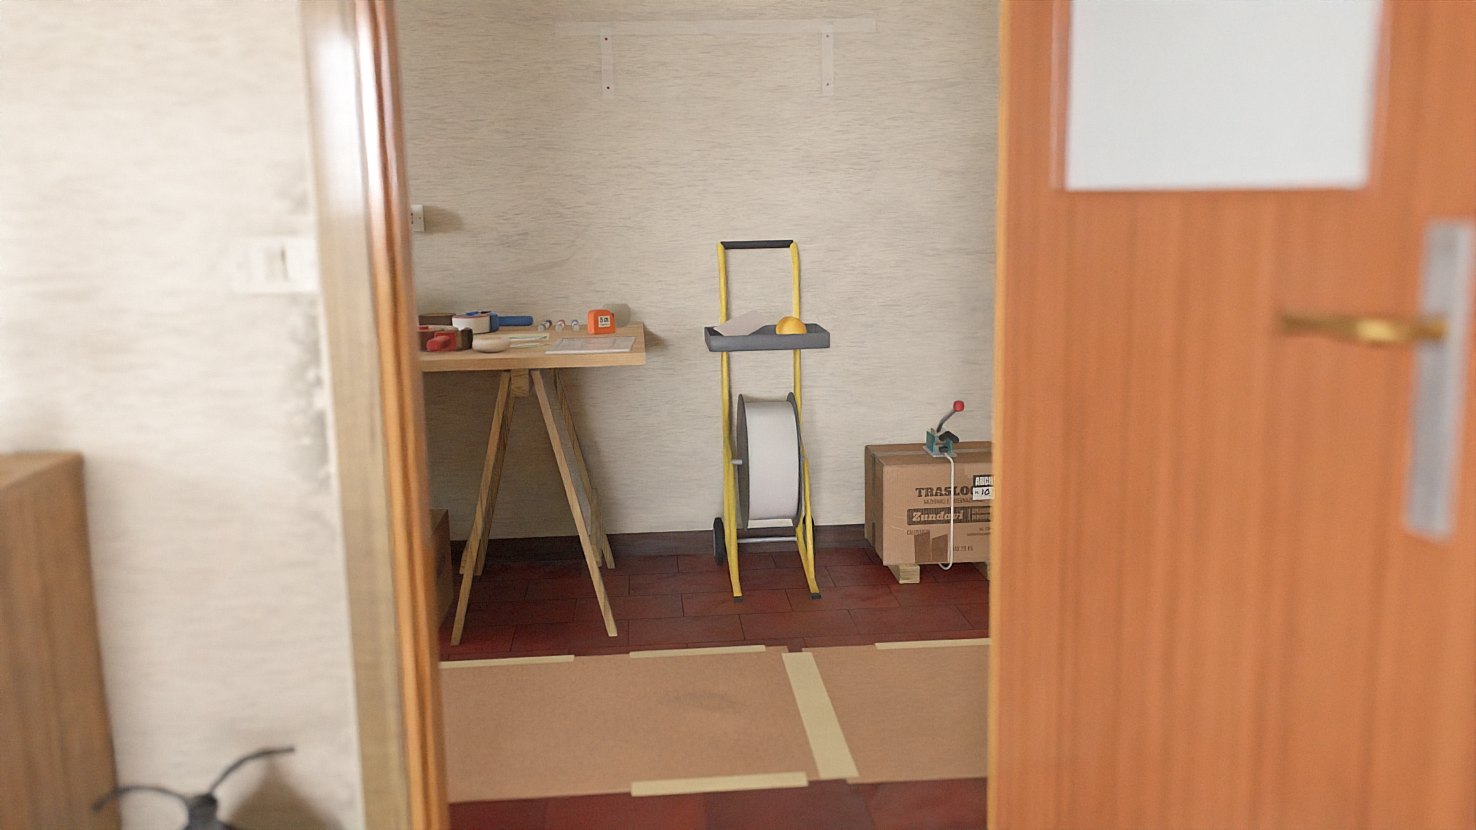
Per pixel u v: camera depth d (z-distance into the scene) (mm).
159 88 1678
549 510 3906
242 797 1858
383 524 1791
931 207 3832
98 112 1678
